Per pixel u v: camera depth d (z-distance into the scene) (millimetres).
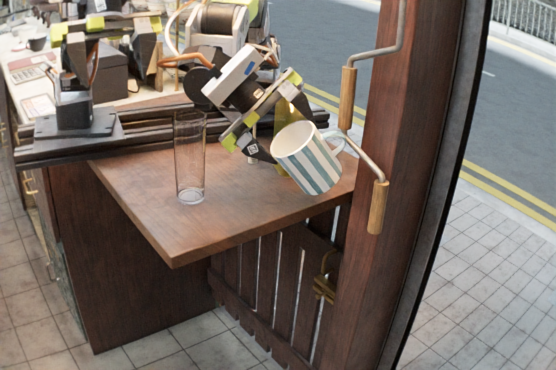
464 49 807
